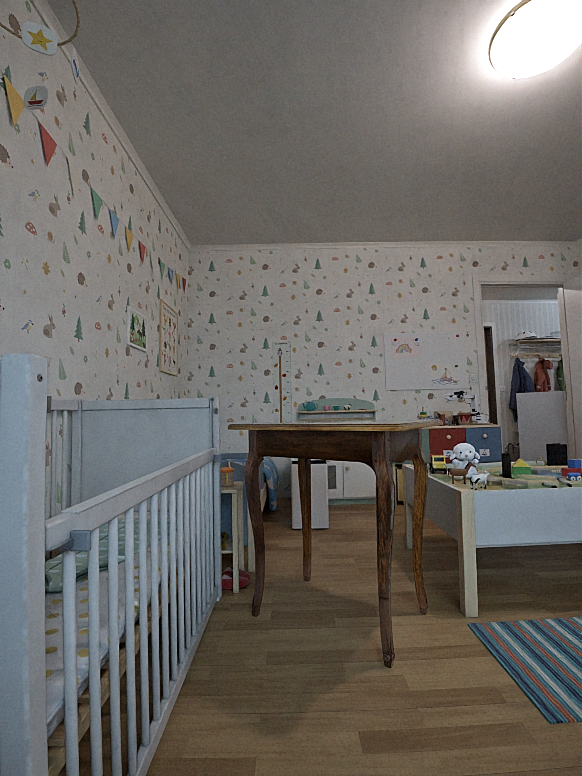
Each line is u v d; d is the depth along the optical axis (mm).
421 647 1224
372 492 3183
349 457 1240
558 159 2450
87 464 1637
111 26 1535
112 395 2068
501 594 1560
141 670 802
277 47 1662
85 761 815
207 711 970
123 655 757
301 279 3697
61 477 1533
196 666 1154
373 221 3279
